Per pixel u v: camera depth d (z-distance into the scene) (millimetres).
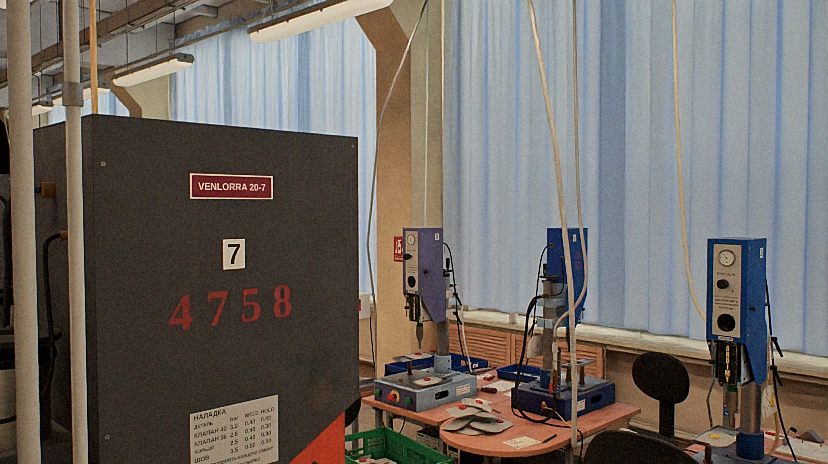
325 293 1098
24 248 695
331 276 1106
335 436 1136
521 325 6037
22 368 699
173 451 928
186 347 937
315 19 4035
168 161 912
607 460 2246
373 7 3768
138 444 894
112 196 863
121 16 6780
